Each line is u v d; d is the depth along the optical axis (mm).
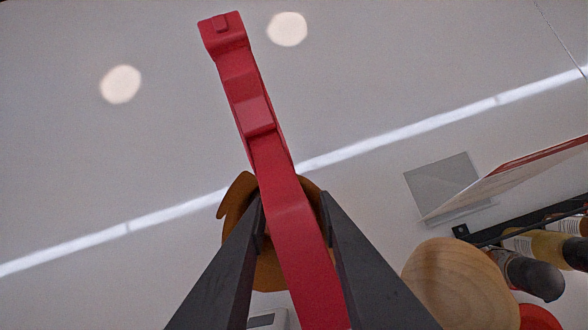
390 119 395
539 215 340
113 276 366
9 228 389
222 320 65
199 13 456
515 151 374
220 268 83
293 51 429
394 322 59
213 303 70
